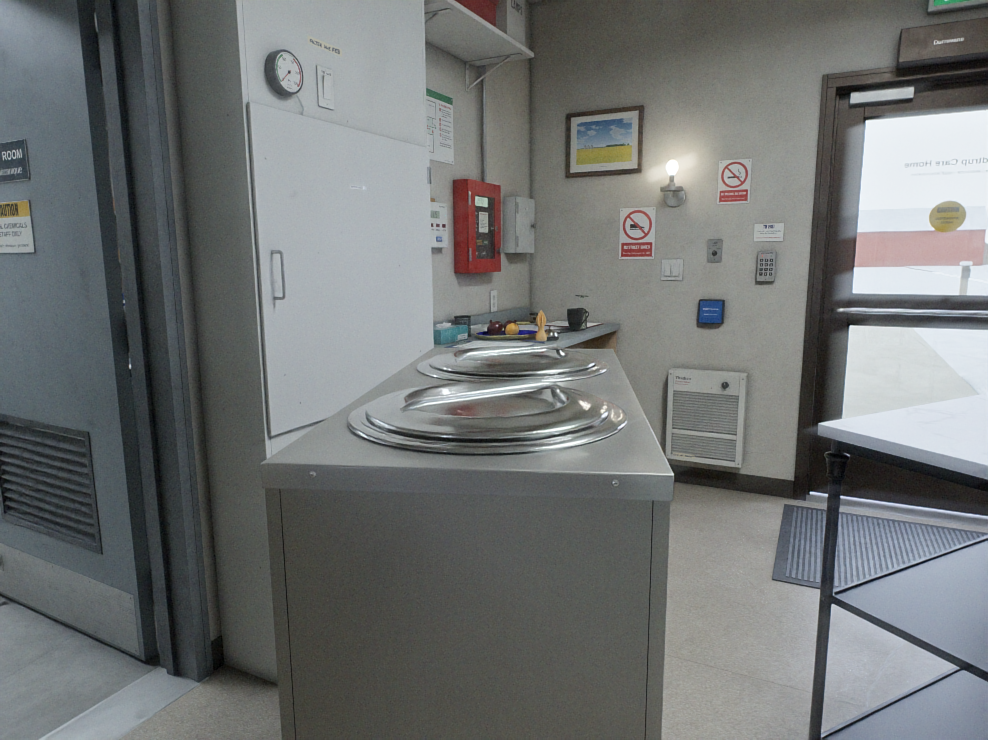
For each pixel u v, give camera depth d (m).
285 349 1.898
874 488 3.425
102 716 1.865
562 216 3.858
